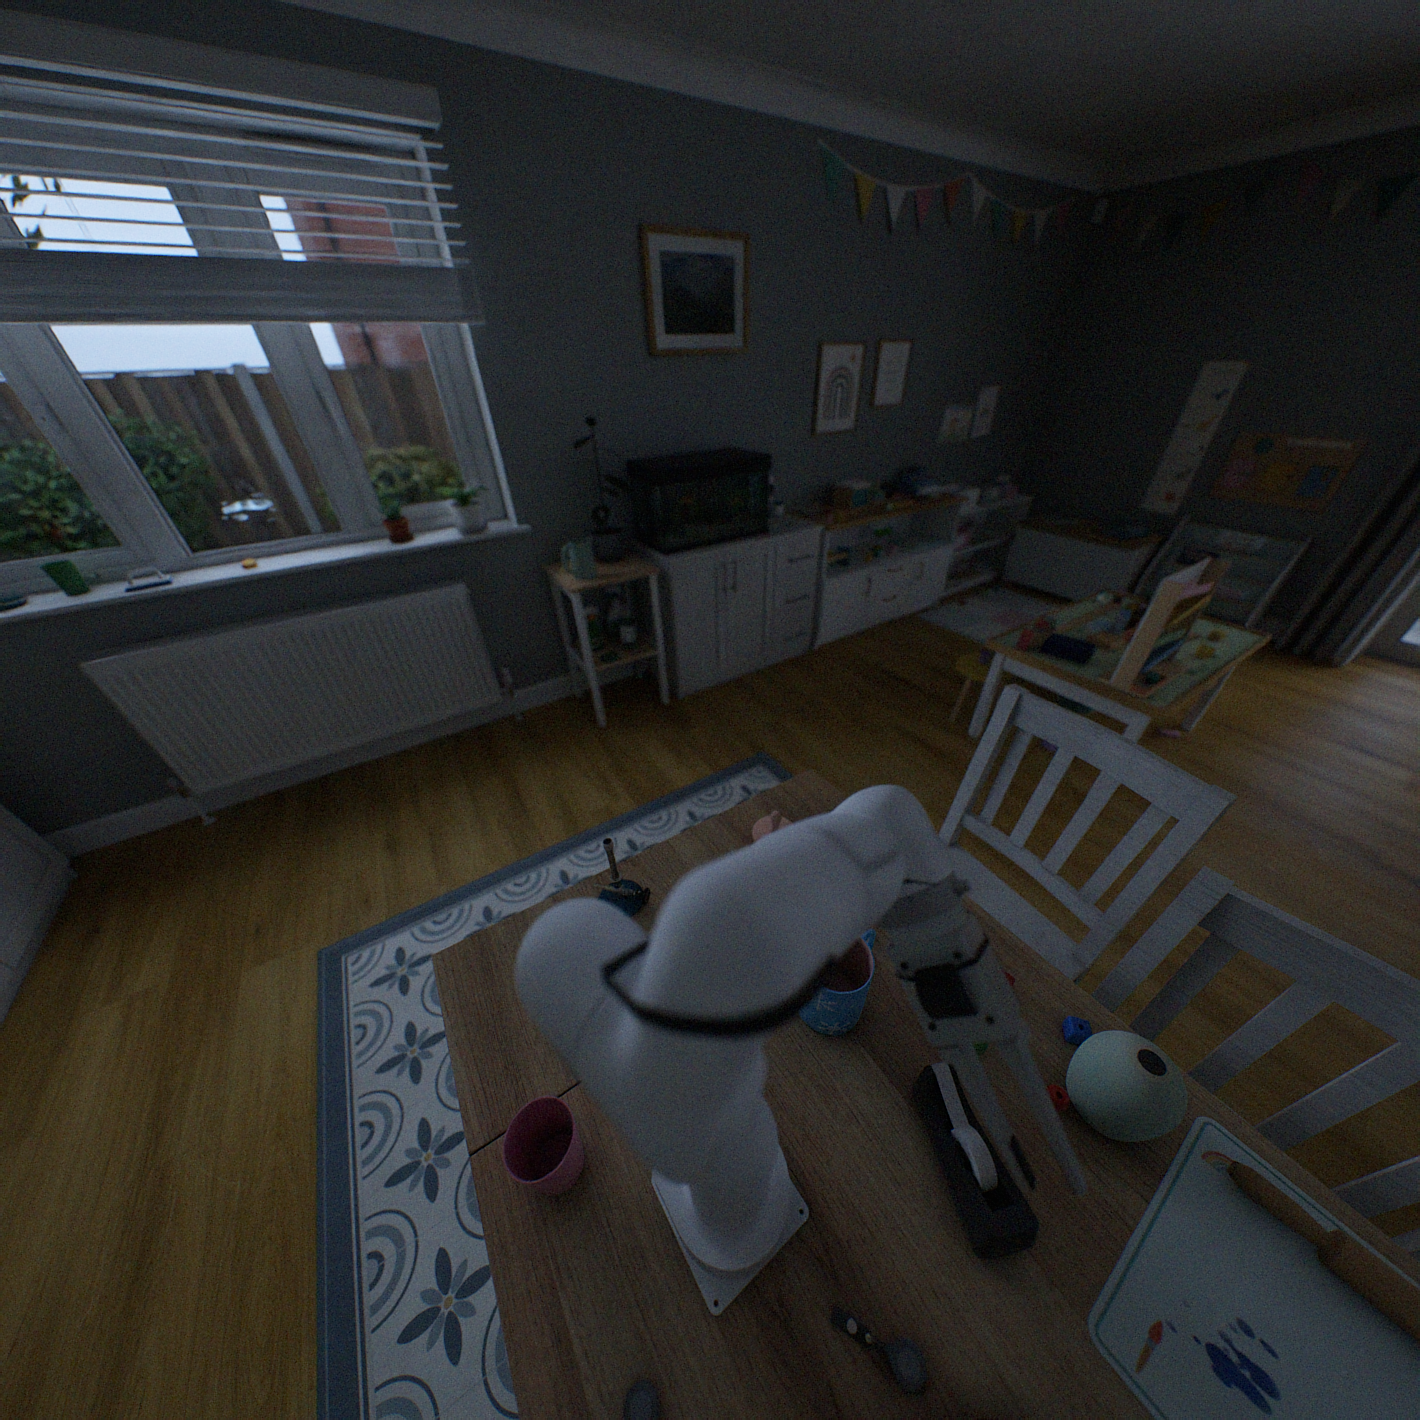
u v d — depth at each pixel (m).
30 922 1.584
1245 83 2.045
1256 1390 0.439
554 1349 0.468
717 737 2.454
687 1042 0.216
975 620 3.446
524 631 2.487
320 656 1.956
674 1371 0.456
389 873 1.832
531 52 1.569
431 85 1.497
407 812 2.083
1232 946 0.687
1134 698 1.749
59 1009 1.454
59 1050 1.365
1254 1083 1.251
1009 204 2.796
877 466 3.219
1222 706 2.573
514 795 2.153
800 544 2.634
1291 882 1.720
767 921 0.219
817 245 2.343
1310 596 2.836
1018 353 3.409
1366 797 2.034
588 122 1.722
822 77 1.934
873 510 2.965
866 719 2.548
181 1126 1.222
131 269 1.334
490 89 1.565
